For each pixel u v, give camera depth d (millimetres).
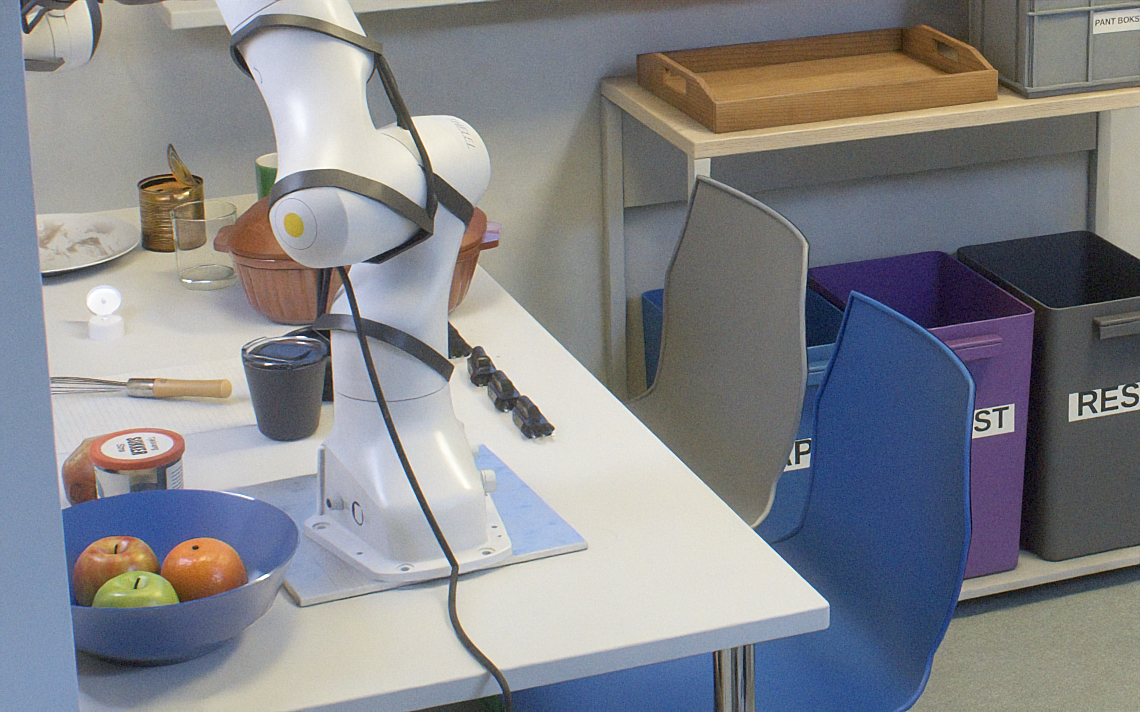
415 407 2607
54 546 1290
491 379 3053
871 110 3911
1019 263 4471
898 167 4336
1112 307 4183
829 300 4196
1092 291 4516
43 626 1297
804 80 4055
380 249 2537
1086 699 3943
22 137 1234
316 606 2506
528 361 3131
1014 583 4205
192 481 2773
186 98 3795
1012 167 4461
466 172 2620
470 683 2388
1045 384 4185
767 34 4193
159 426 2909
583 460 2857
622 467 2842
